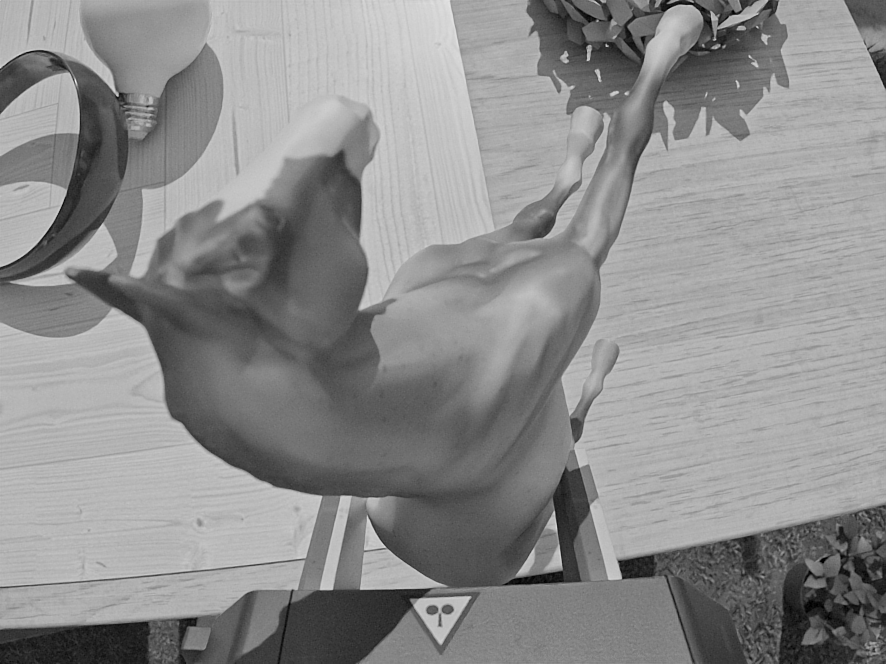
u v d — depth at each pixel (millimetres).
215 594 329
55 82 425
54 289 382
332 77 405
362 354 107
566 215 369
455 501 155
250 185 90
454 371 122
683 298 351
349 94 400
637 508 324
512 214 372
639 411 337
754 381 336
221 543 335
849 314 341
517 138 384
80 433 356
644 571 1128
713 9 358
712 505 322
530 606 132
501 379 127
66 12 443
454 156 383
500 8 411
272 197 89
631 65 392
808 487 319
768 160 369
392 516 184
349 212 100
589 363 346
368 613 132
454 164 382
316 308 94
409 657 123
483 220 371
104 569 335
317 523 174
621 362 345
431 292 126
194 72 416
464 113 390
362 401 106
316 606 134
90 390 363
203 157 397
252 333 88
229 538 335
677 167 372
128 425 355
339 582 159
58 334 374
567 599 132
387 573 326
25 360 371
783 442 327
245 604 136
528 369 129
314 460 103
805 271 349
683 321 348
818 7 395
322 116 97
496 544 175
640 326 349
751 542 1124
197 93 411
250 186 90
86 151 342
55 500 347
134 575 333
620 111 145
